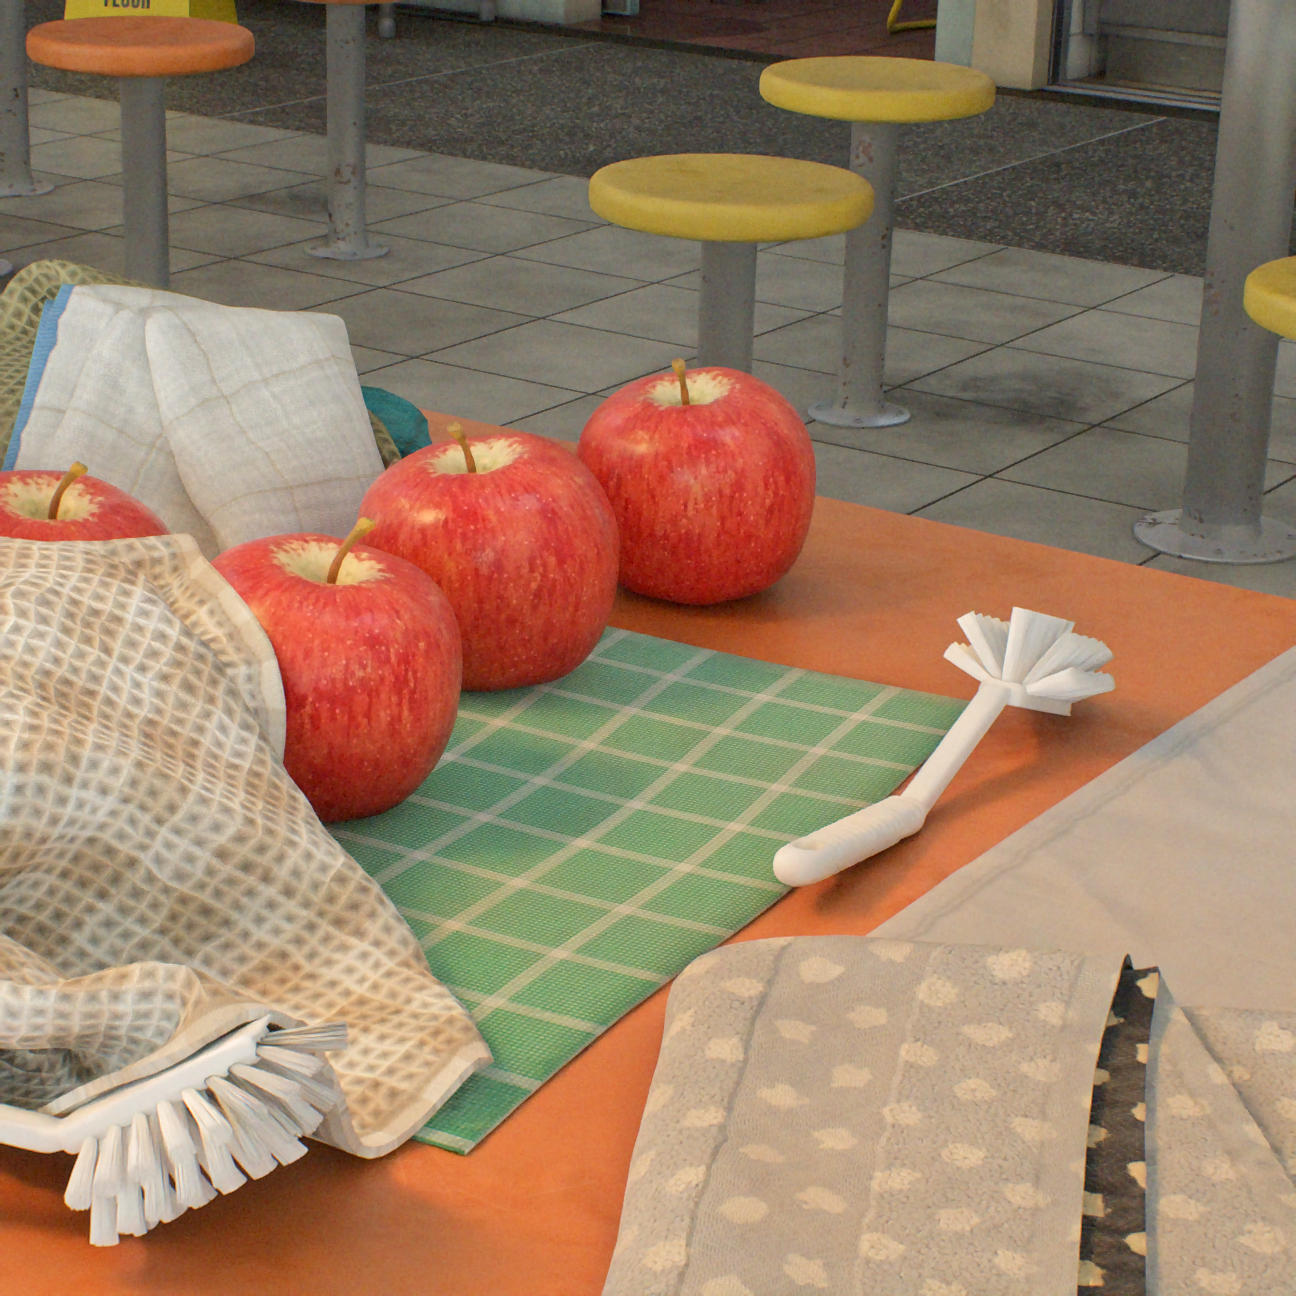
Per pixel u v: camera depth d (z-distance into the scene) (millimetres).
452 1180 619
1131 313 4566
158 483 922
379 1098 640
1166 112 6251
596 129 5893
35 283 1022
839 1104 615
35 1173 617
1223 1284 563
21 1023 593
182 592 772
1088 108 6271
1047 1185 587
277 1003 675
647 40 6981
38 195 5165
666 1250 559
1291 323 2704
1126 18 6515
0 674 686
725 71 6594
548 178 5423
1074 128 6045
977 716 823
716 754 839
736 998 647
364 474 934
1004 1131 606
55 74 6325
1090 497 3661
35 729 671
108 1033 599
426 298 4535
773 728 858
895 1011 652
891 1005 654
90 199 5145
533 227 5029
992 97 3792
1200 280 4789
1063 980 662
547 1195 615
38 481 832
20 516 812
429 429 1144
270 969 685
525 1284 583
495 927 730
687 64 6670
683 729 856
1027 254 4935
